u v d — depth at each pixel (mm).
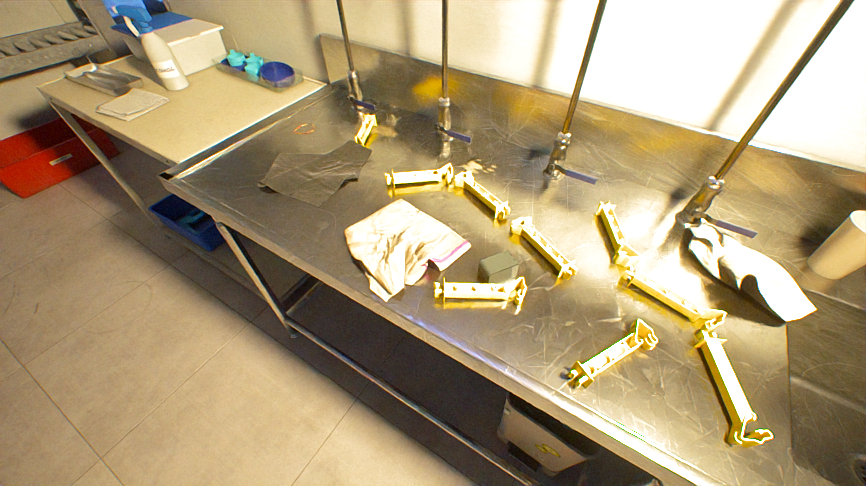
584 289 657
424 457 1167
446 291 621
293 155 937
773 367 559
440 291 620
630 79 755
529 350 576
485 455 1043
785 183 703
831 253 652
